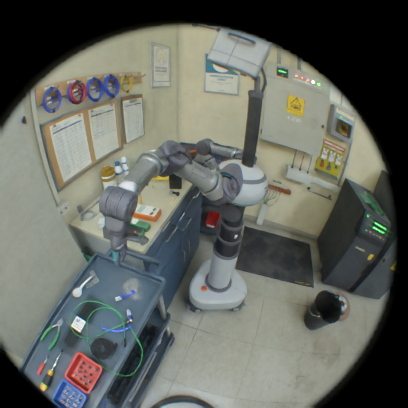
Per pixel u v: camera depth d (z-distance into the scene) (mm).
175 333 1306
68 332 512
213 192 603
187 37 988
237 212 823
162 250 964
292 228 2023
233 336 1276
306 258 1778
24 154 440
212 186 595
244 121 1484
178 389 988
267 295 1513
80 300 615
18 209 476
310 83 851
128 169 1151
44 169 628
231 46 348
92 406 327
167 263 1102
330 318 1139
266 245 1920
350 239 1118
